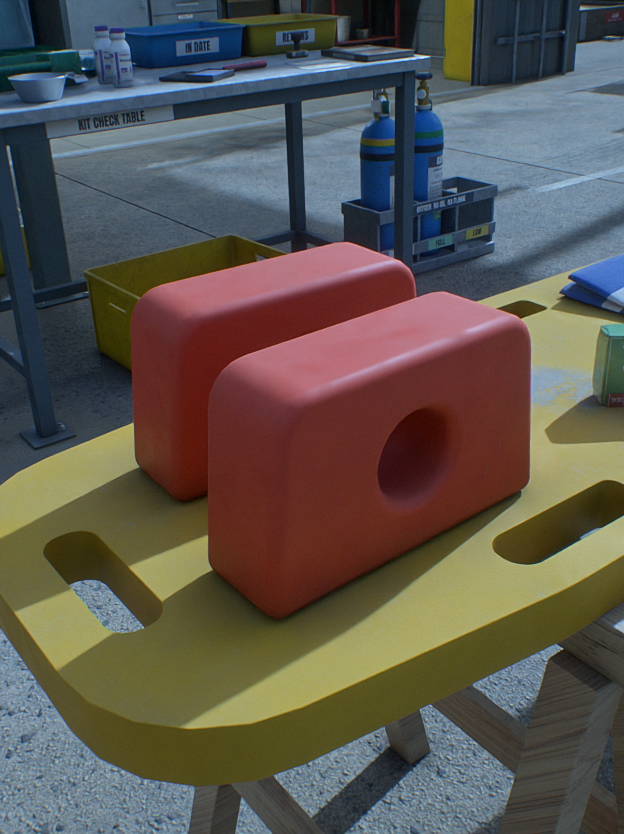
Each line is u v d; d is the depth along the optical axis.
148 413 0.704
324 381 0.539
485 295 2.935
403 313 0.631
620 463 0.736
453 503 0.646
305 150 5.047
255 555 0.567
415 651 0.551
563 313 1.027
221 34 2.461
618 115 5.656
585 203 3.874
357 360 0.564
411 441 0.653
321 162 4.762
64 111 1.905
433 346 0.583
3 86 2.091
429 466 0.637
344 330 0.608
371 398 0.556
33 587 0.619
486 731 1.060
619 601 0.649
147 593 0.619
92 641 0.569
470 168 4.523
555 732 0.670
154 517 0.690
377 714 0.550
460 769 1.275
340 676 0.535
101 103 1.945
